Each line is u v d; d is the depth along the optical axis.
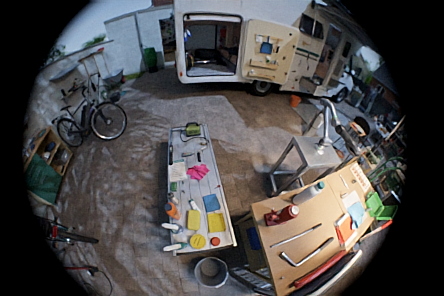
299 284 0.331
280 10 1.374
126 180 1.523
